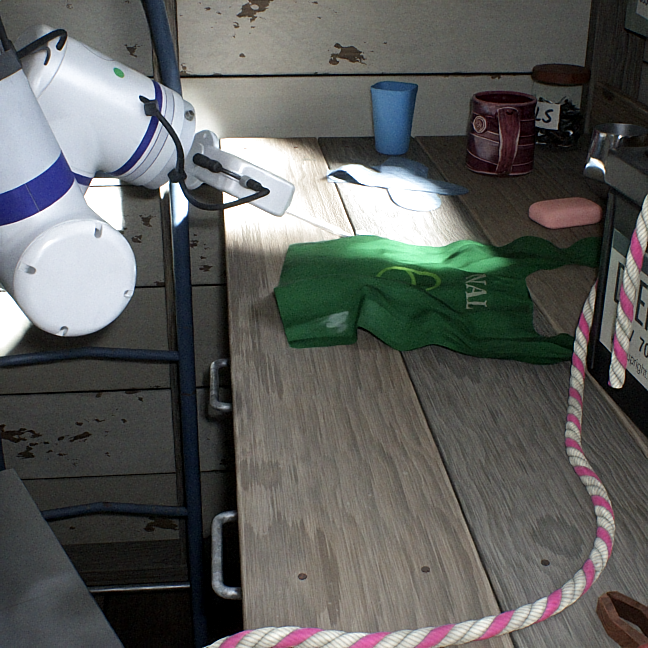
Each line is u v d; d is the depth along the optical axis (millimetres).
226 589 804
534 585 639
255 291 1065
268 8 1674
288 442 792
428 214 1300
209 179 993
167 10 1573
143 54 1683
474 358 929
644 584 641
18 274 795
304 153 1559
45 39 806
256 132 1754
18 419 1930
